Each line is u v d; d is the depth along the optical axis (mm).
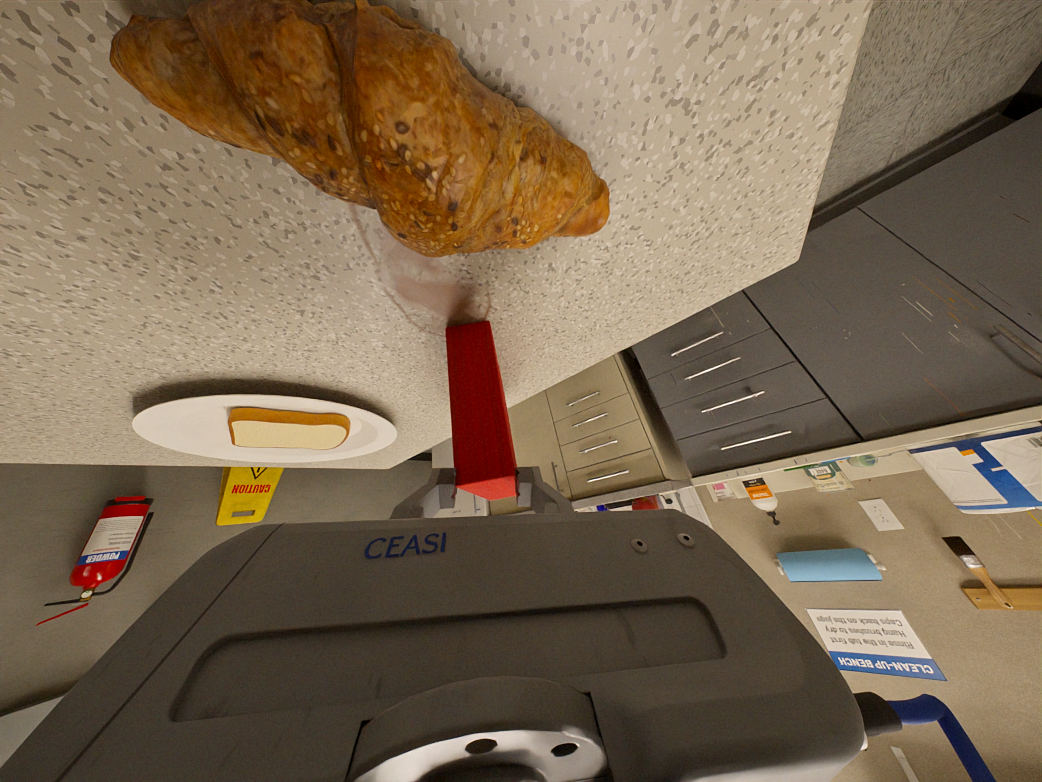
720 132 123
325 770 50
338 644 70
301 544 94
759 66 105
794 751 51
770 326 1010
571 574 90
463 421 169
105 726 54
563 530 106
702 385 1086
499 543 99
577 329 240
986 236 743
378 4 79
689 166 134
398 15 81
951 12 611
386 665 67
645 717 53
